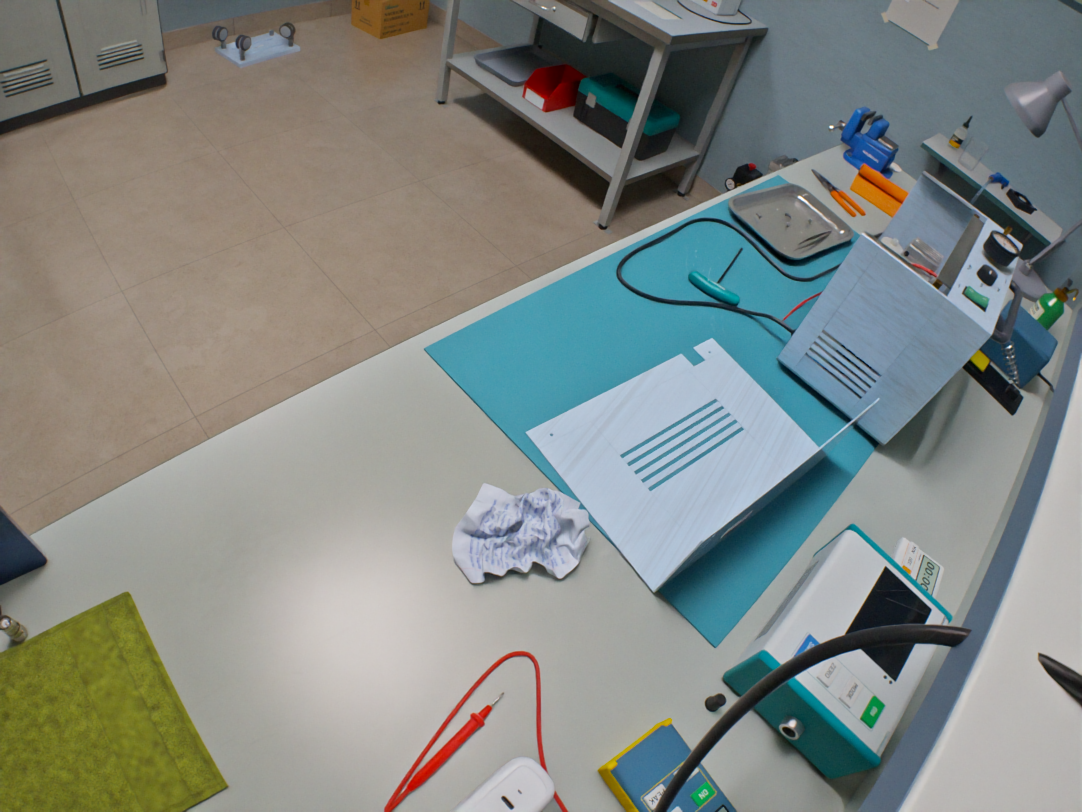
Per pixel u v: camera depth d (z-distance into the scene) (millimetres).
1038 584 176
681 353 885
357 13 3257
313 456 674
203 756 469
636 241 1031
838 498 791
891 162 1413
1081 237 1725
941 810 127
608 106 2454
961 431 931
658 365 858
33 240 1907
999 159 1832
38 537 545
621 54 2780
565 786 524
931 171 2038
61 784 422
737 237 1098
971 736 140
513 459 726
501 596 624
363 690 541
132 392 1656
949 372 722
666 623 642
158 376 1707
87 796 423
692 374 862
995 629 163
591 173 2804
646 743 531
